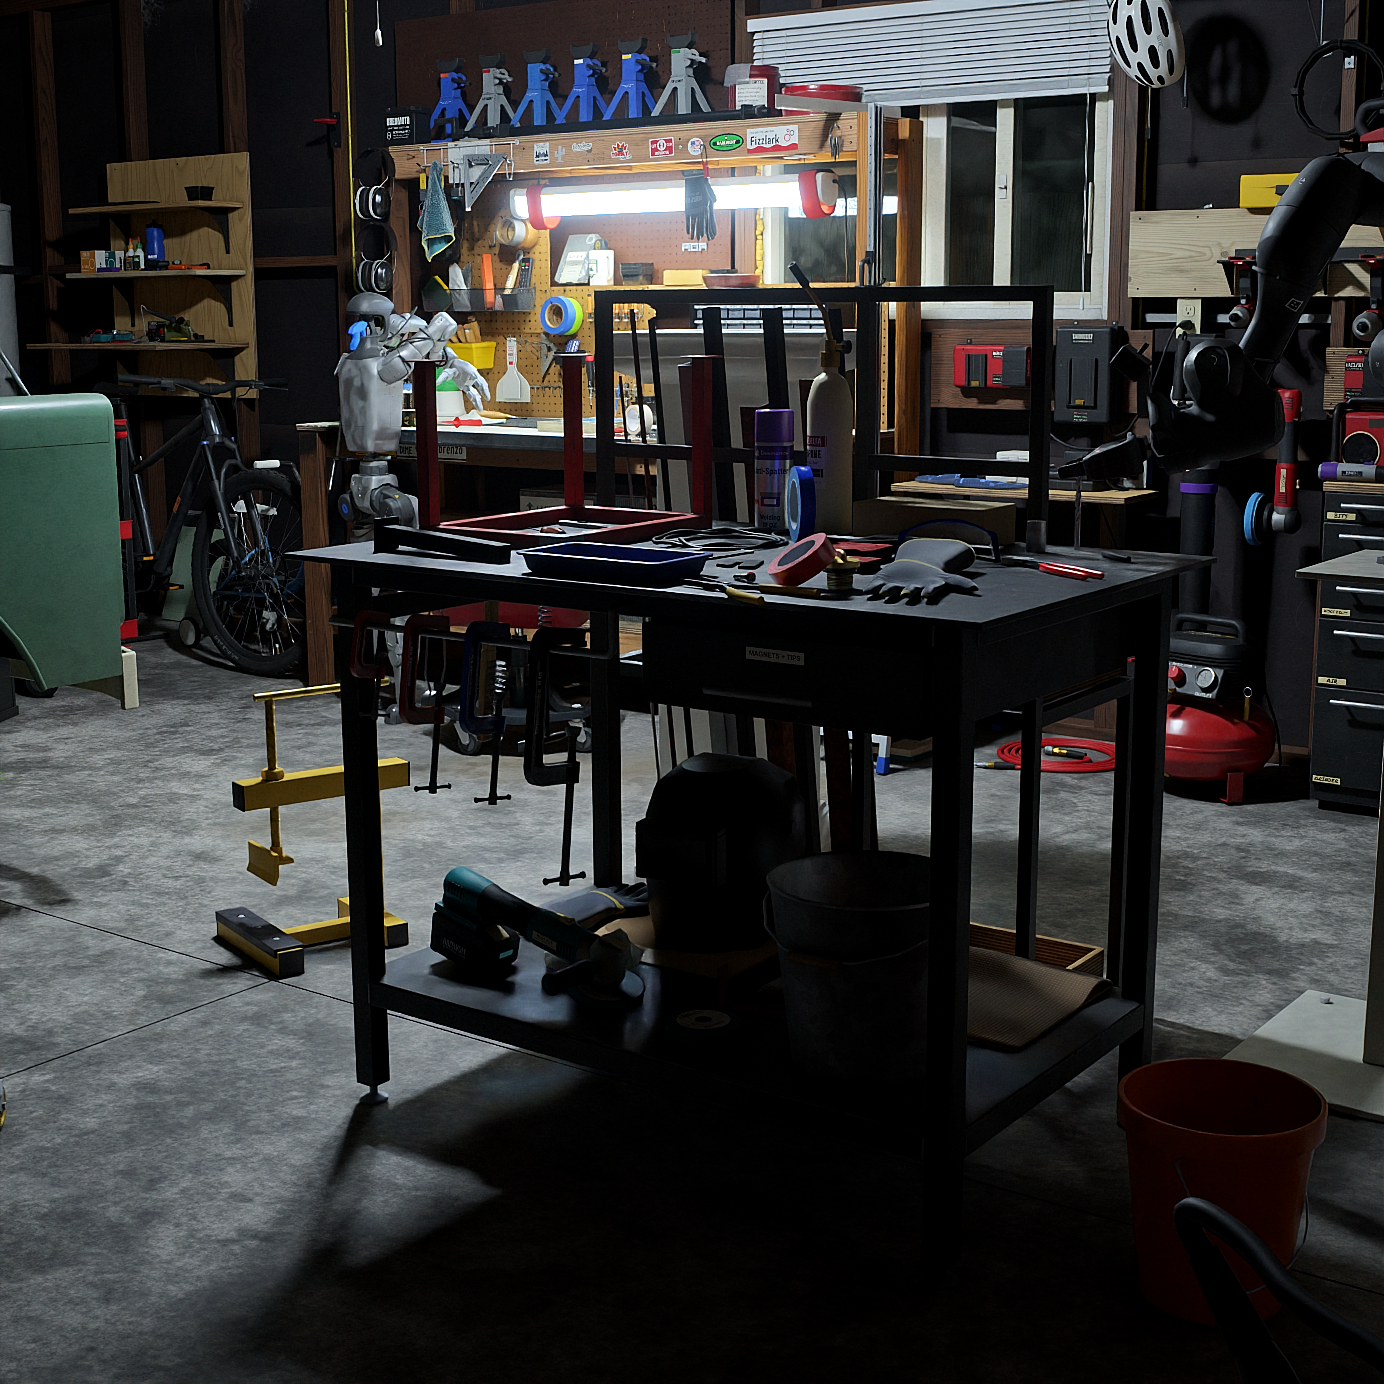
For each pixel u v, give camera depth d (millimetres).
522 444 5832
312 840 4738
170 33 7825
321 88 7374
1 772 5452
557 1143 3006
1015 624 2491
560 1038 2881
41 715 6225
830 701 2490
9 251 8133
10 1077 3268
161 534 8280
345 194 7288
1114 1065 3301
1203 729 4990
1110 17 5145
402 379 5896
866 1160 2939
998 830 4795
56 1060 3343
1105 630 2846
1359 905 4171
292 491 6665
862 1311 2493
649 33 6335
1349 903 4185
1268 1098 2563
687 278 6257
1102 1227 2716
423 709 2882
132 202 7675
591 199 6259
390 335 6225
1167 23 5072
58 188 8379
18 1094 3196
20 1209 2783
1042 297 3014
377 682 2961
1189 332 5422
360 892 3090
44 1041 3431
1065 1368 2352
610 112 6204
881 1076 2661
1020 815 3178
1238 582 5547
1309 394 5342
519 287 6610
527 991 3055
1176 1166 2381
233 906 4213
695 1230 2718
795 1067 2742
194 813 4997
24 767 5511
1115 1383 2317
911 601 2464
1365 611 4792
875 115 5515
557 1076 3270
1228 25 5313
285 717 6175
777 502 3216
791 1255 2644
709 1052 2800
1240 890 4286
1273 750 5085
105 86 8110
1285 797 5097
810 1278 2580
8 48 8456
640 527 3116
